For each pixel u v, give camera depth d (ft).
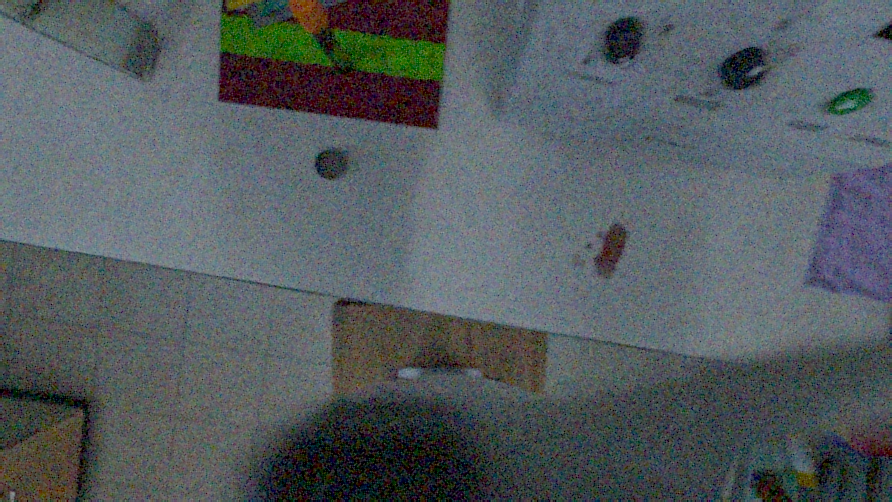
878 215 0.980
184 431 3.981
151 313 3.823
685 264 0.977
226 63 0.854
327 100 0.874
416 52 0.872
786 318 1.009
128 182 0.885
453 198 0.928
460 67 0.893
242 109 0.880
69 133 0.867
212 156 0.888
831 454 3.514
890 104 0.577
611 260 0.963
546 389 4.133
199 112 0.876
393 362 1.640
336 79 0.870
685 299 0.988
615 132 0.794
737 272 0.987
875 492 3.536
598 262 0.961
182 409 3.953
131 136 0.874
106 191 0.885
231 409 3.980
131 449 3.974
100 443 3.950
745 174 0.958
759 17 0.481
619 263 0.968
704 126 0.682
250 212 0.907
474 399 0.194
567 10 0.511
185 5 0.848
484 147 0.917
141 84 0.862
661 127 0.716
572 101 0.673
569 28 0.536
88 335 3.817
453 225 0.935
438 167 0.917
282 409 4.008
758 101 0.610
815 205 0.977
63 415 3.555
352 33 0.861
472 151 0.917
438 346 1.642
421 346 1.638
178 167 0.887
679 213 0.961
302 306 3.893
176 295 3.815
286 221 0.914
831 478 3.457
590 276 0.968
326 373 3.987
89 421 3.918
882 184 0.976
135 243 0.902
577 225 0.951
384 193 0.918
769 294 0.999
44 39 0.842
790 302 1.004
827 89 0.568
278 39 0.854
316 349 3.952
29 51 0.843
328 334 3.940
